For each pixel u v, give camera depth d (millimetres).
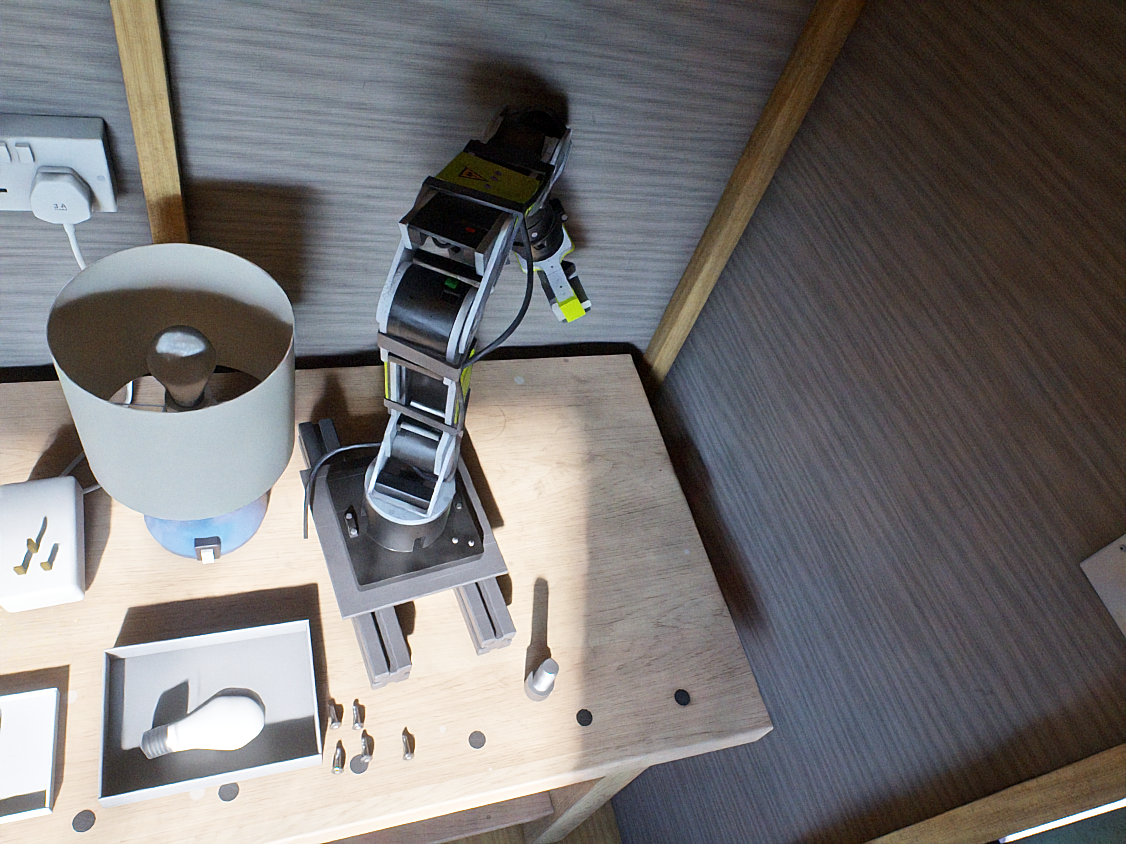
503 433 1123
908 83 828
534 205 735
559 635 974
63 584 829
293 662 878
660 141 997
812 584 1028
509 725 900
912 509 862
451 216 604
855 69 896
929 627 851
